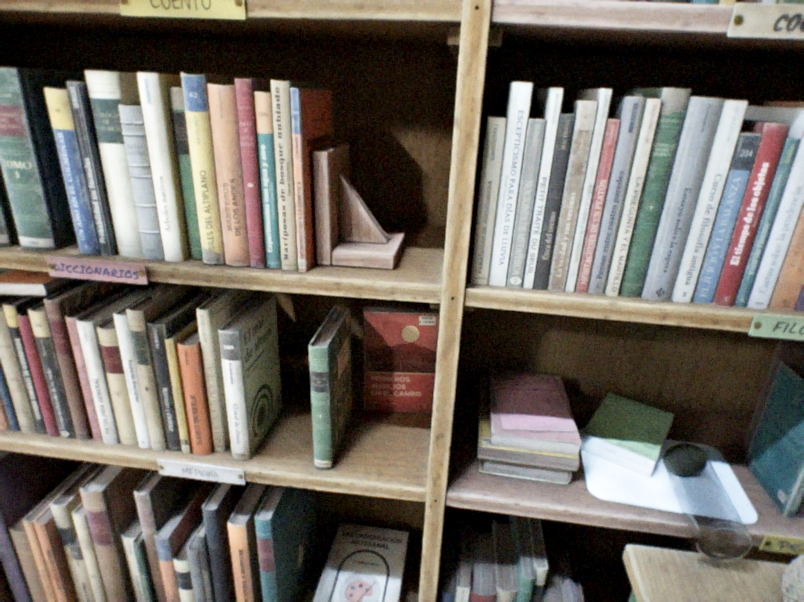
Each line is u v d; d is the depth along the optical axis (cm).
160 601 92.8
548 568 87.3
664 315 57.9
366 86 81.3
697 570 63.8
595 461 79.1
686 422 90.4
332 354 70.3
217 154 59.4
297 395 93.2
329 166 61.6
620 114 53.8
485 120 56.0
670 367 93.1
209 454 77.3
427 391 87.7
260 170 59.8
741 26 46.4
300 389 95.1
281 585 89.4
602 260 58.6
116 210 64.4
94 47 84.3
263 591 87.1
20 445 78.5
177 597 91.0
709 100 50.8
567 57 76.3
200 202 61.7
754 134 51.6
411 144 83.9
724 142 52.1
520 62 77.3
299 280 62.1
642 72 75.8
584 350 93.9
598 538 110.2
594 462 78.8
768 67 73.6
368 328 83.1
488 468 75.4
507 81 78.5
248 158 58.9
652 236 57.1
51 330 72.1
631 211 55.8
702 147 52.5
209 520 82.3
